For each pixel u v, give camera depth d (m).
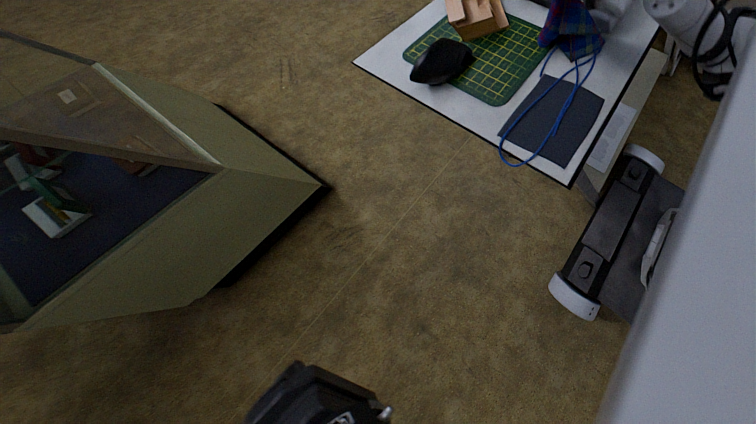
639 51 0.678
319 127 1.378
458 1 0.640
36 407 0.854
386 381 0.917
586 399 0.916
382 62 0.626
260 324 0.979
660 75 1.647
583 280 0.929
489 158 1.333
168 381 0.895
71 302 0.726
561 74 0.630
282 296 1.022
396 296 1.037
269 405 0.264
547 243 1.153
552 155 0.527
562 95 0.600
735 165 0.072
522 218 1.199
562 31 0.509
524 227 1.181
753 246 0.056
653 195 1.125
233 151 1.018
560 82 0.616
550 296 1.058
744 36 0.383
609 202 1.084
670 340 0.054
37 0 1.743
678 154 1.387
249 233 1.013
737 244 0.058
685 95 1.578
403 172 1.280
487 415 0.887
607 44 0.685
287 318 0.990
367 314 1.006
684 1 0.281
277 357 0.936
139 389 0.883
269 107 1.424
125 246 0.770
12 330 0.666
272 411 0.264
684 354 0.051
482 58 0.641
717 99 0.398
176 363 0.918
